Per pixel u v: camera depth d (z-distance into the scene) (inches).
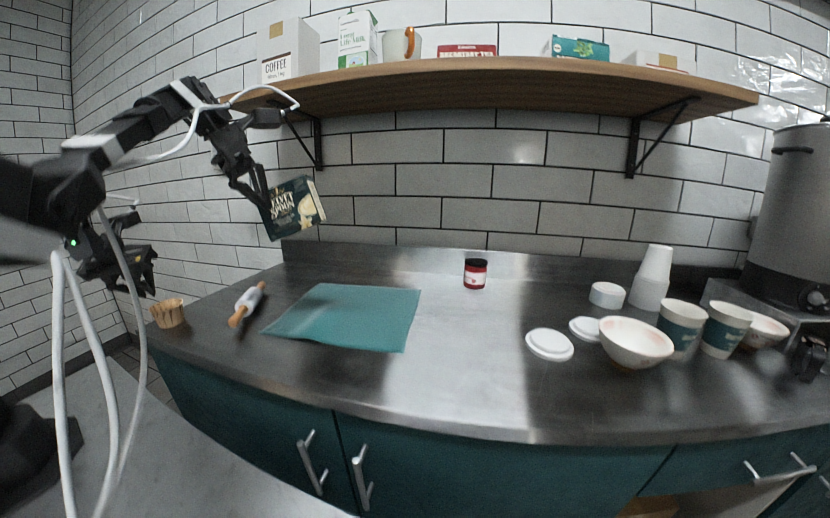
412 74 17.21
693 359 13.54
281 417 14.78
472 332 18.57
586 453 10.77
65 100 36.67
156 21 28.49
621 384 12.44
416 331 18.69
